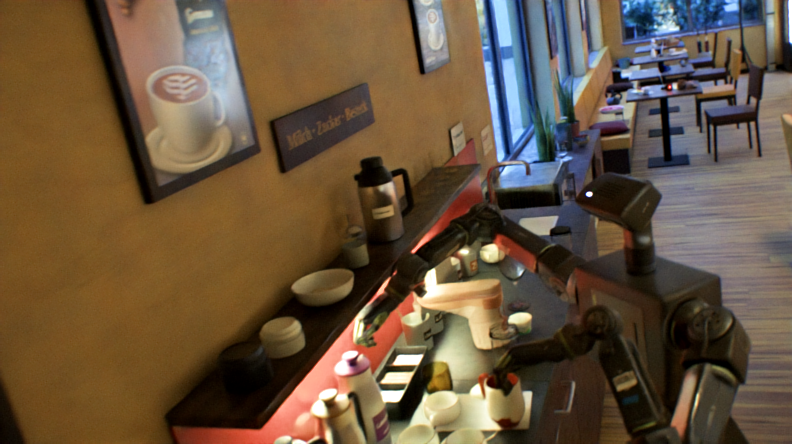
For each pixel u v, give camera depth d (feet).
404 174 6.652
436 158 9.493
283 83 5.790
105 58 3.917
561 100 18.185
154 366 4.149
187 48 4.530
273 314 5.406
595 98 28.402
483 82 12.293
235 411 4.089
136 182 4.113
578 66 29.040
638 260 4.937
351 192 6.883
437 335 7.559
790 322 12.405
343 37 6.954
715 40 34.000
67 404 3.546
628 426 3.936
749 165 21.779
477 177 11.320
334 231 6.479
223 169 4.811
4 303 3.253
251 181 5.247
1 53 3.328
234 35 5.168
